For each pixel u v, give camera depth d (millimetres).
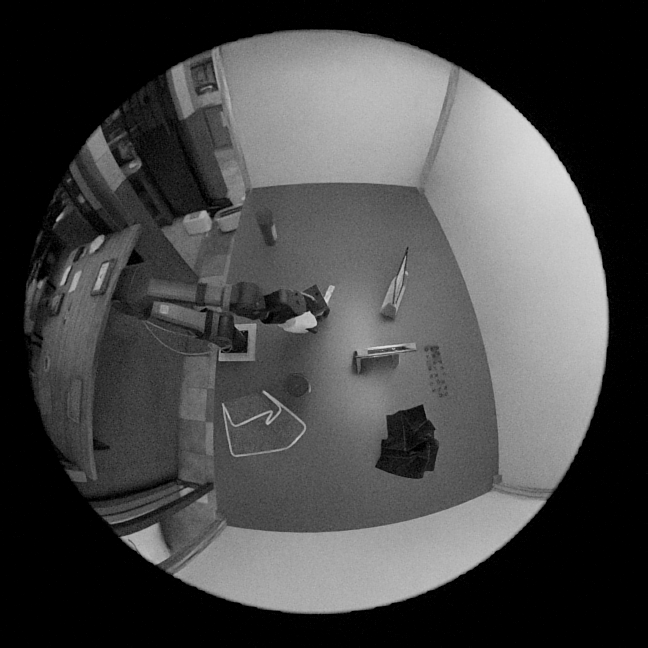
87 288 749
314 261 843
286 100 623
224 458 577
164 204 2001
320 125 747
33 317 891
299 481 554
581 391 245
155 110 1116
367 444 594
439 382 654
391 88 550
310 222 928
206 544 341
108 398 785
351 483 549
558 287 350
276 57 415
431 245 878
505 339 583
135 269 357
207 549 326
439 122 657
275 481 554
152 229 1169
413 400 639
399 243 879
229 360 690
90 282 762
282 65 459
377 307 764
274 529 488
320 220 932
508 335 569
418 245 876
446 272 822
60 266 2192
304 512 514
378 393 652
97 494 455
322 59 439
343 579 250
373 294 784
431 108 604
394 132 760
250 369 687
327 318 751
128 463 798
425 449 538
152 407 1138
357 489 540
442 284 800
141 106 900
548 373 387
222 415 630
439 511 486
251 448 591
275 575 266
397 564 276
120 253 816
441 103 563
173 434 1305
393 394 649
